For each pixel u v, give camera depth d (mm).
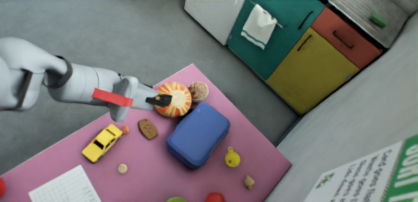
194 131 768
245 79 2029
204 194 746
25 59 307
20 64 304
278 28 1617
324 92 1614
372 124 579
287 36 1599
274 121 1880
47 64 335
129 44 1908
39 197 626
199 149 740
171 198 670
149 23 2083
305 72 1642
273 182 824
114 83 451
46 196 632
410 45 900
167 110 780
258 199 780
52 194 638
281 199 664
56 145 708
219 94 961
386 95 668
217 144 846
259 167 841
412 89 545
